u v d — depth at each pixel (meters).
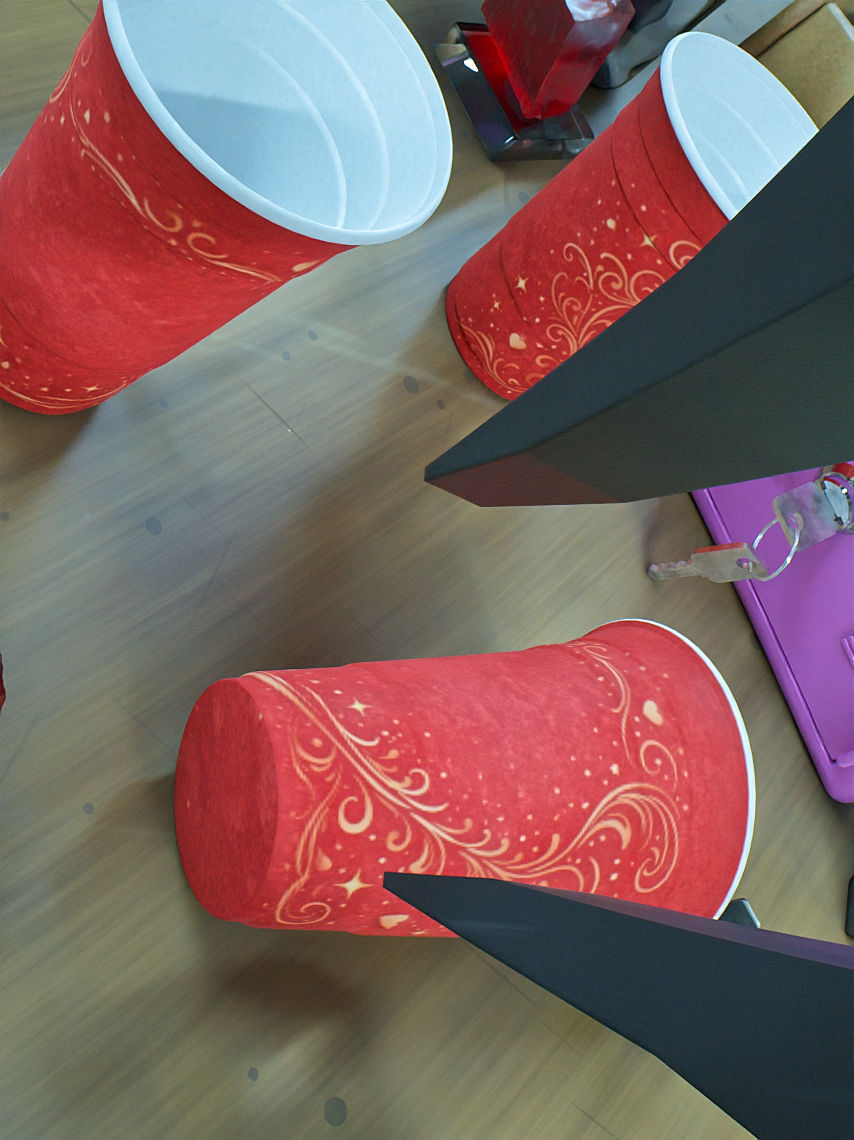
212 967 0.270
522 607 0.373
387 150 0.283
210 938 0.274
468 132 0.480
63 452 0.321
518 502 0.145
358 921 0.254
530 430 0.131
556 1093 0.294
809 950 0.093
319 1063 0.270
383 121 0.287
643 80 0.575
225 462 0.345
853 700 0.385
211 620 0.317
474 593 0.366
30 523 0.306
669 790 0.267
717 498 0.427
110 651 0.299
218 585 0.324
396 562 0.357
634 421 0.124
